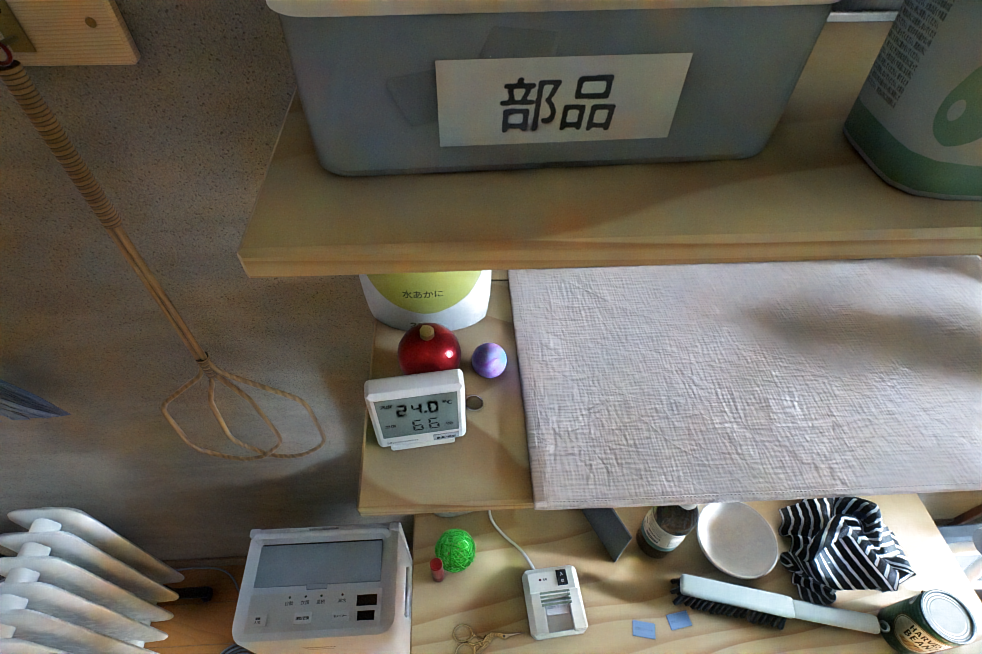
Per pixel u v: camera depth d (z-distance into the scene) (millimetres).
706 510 916
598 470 479
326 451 1053
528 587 856
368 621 988
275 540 1080
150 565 1310
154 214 593
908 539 938
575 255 239
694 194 256
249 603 1005
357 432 1000
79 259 638
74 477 1080
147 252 635
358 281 692
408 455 492
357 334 776
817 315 602
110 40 439
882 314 603
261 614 994
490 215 245
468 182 261
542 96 235
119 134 518
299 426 971
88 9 421
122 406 889
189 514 1262
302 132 289
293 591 1020
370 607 1003
